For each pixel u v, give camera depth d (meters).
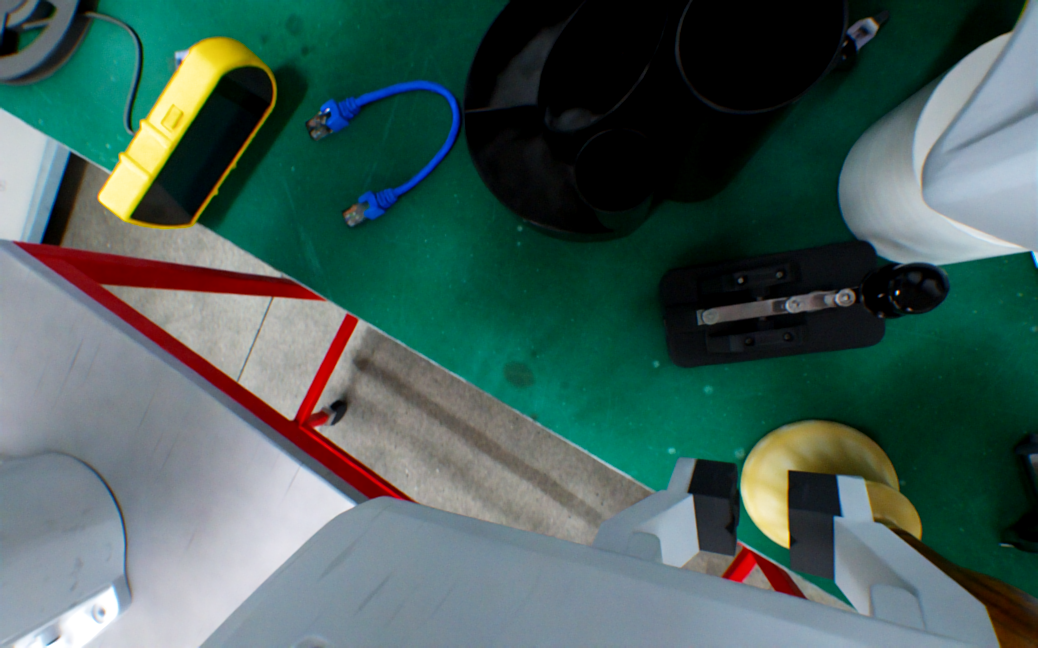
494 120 0.279
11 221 1.281
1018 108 0.067
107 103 0.358
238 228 0.339
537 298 0.292
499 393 0.302
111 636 0.381
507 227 0.293
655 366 0.279
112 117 0.358
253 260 1.265
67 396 0.375
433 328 0.309
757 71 0.210
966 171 0.069
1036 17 0.071
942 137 0.083
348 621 0.084
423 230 0.306
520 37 0.281
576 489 1.102
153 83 0.348
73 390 0.373
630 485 1.072
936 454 0.249
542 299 0.292
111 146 0.361
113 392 0.364
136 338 0.361
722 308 0.241
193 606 0.360
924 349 0.246
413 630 0.079
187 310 1.327
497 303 0.298
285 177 0.328
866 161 0.224
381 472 1.218
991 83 0.077
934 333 0.245
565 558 0.085
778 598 0.069
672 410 0.278
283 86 0.323
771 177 0.257
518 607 0.078
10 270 0.379
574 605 0.075
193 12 0.335
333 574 0.097
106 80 0.357
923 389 0.248
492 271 0.298
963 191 0.071
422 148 0.303
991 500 0.245
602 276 0.282
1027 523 0.242
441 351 0.309
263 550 0.341
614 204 0.275
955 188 0.072
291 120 0.323
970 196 0.070
